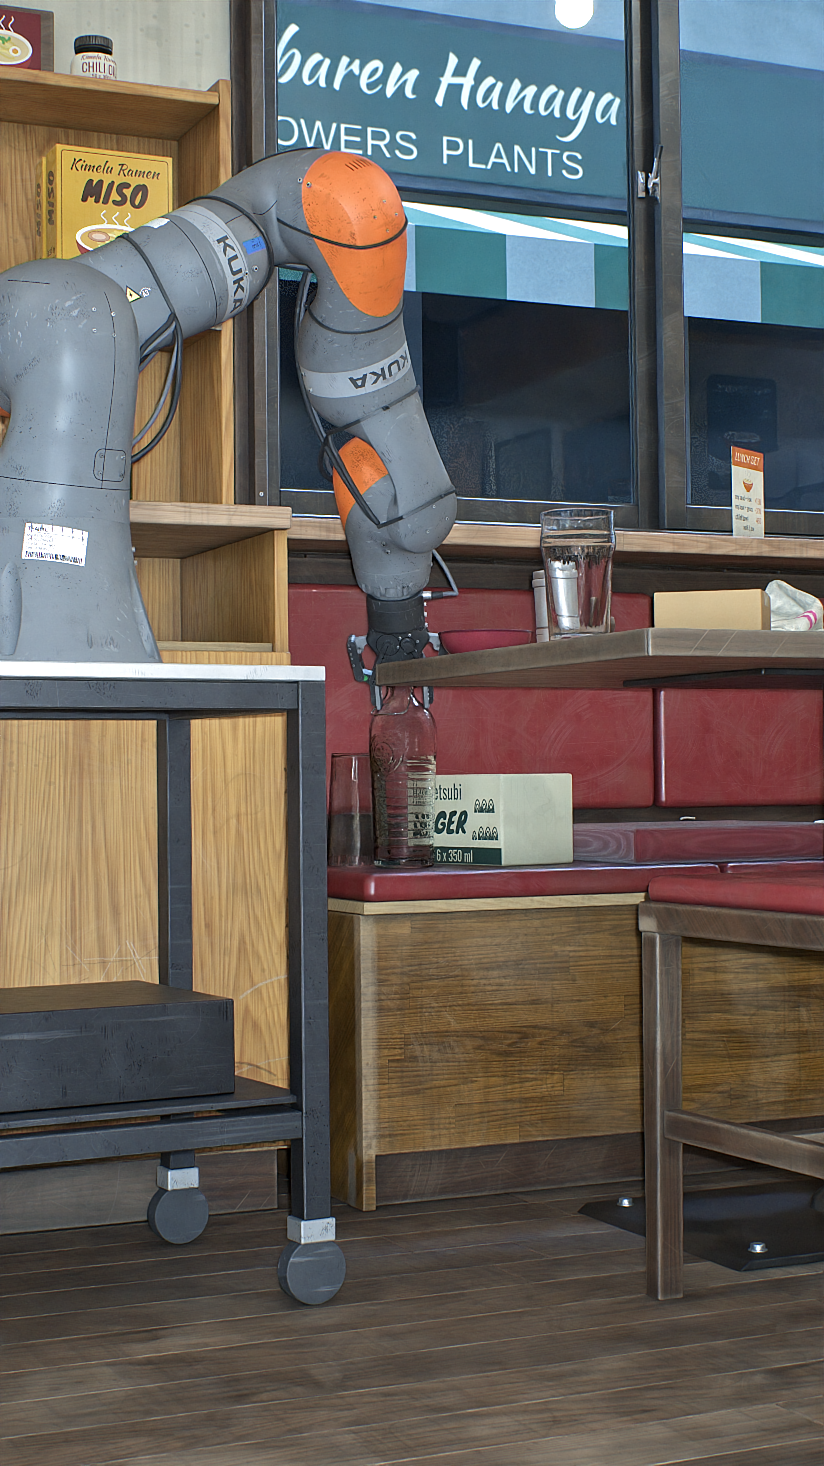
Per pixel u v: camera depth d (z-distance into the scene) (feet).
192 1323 7.207
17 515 7.407
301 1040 7.428
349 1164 9.170
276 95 10.873
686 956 9.702
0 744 8.562
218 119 9.781
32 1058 7.146
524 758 10.868
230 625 9.629
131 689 7.149
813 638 7.423
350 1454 5.776
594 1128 9.488
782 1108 9.889
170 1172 8.398
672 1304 7.385
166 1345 6.919
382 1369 6.611
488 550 10.610
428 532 8.942
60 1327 7.160
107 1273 7.946
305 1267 7.417
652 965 7.476
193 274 7.860
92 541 7.454
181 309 7.911
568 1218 8.854
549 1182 9.494
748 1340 6.899
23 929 8.580
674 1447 5.803
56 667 7.016
